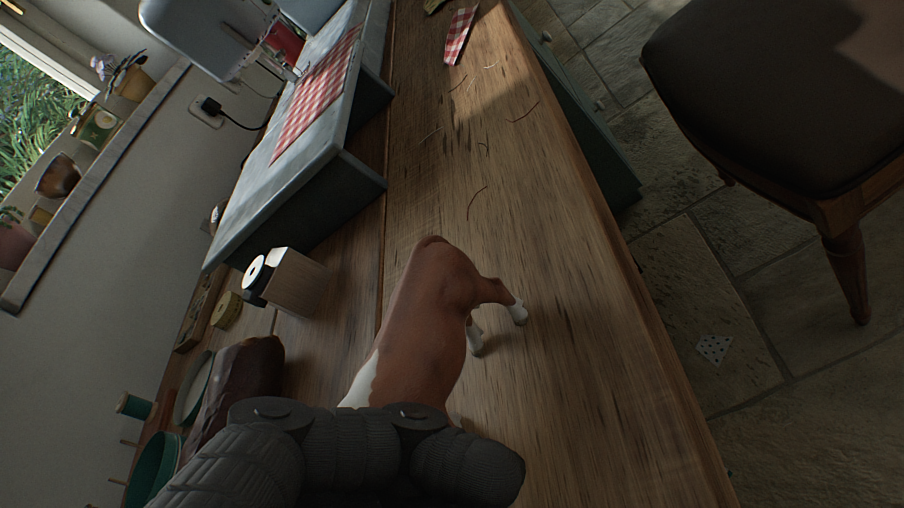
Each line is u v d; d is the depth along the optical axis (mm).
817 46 533
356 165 428
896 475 597
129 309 714
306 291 422
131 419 631
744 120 571
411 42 649
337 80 493
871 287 753
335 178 435
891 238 764
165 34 522
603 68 1615
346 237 461
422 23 662
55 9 985
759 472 739
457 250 222
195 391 536
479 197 336
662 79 723
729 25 655
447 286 210
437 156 415
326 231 484
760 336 852
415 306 205
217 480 57
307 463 78
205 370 547
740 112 579
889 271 743
